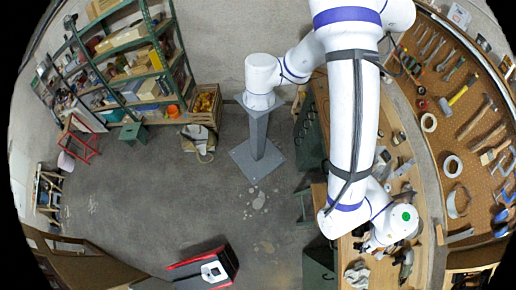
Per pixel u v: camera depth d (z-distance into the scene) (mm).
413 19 171
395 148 873
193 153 1693
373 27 151
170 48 1070
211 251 1072
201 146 1642
